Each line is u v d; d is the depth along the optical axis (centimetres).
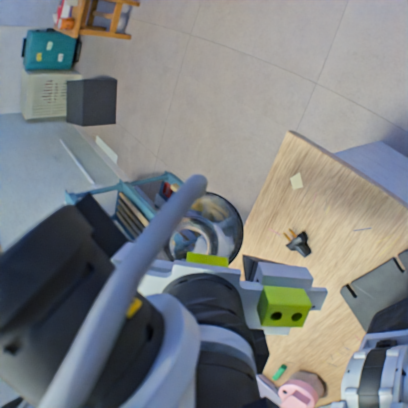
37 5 201.9
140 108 190.6
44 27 222.0
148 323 7.7
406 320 26.7
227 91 138.9
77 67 255.4
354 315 37.7
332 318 41.5
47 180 180.5
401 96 85.5
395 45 82.2
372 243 35.7
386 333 28.0
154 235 7.7
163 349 7.3
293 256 45.2
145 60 178.8
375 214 34.9
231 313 14.6
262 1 114.7
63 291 6.0
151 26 169.3
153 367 6.8
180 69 158.3
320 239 41.4
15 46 211.6
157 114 179.0
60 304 5.8
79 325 6.0
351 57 95.1
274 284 20.5
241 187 143.9
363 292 36.4
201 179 10.7
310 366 45.6
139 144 198.2
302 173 41.8
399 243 32.9
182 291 16.0
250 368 11.4
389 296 33.6
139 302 8.0
